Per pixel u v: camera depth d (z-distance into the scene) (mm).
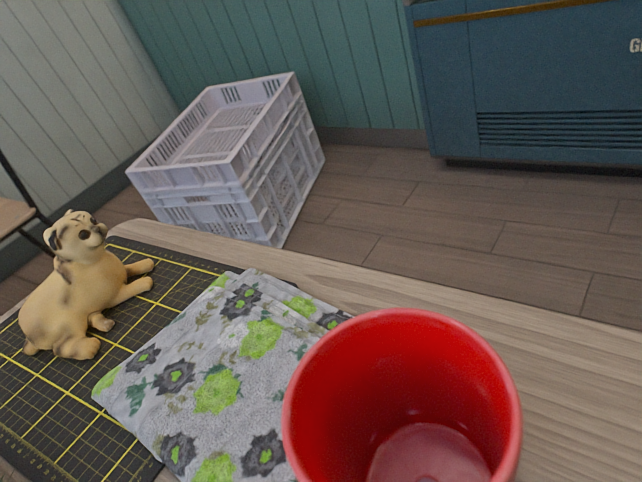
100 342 456
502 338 345
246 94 1961
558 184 1553
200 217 1681
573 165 1548
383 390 294
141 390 383
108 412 389
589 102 1349
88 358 445
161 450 343
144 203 2284
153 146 1701
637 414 288
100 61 2283
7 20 1993
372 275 427
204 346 398
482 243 1453
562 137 1454
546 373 318
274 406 340
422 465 289
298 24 1853
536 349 332
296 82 1876
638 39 1203
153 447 348
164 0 2147
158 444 346
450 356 262
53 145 2175
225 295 438
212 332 408
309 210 1848
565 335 334
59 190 2221
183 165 1518
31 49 2066
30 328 462
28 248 2157
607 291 1218
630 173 1478
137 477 346
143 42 2413
